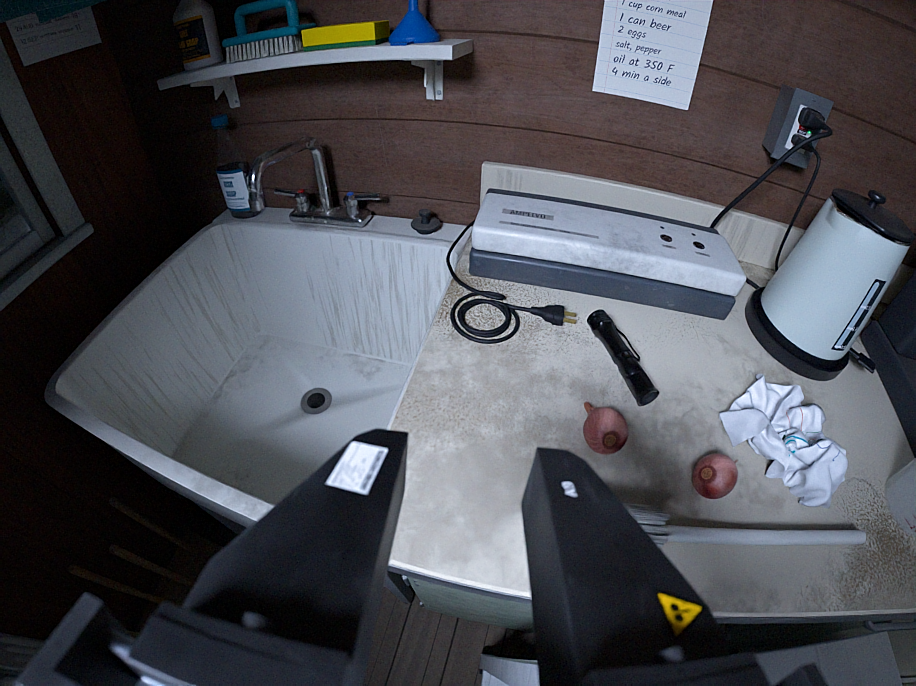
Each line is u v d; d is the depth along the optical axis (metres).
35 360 0.576
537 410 0.391
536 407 0.394
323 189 0.685
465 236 0.695
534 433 0.372
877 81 0.330
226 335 0.855
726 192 0.542
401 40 0.435
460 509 0.318
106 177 0.672
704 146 0.506
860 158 0.412
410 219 0.739
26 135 0.457
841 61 0.338
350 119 0.632
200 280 0.748
